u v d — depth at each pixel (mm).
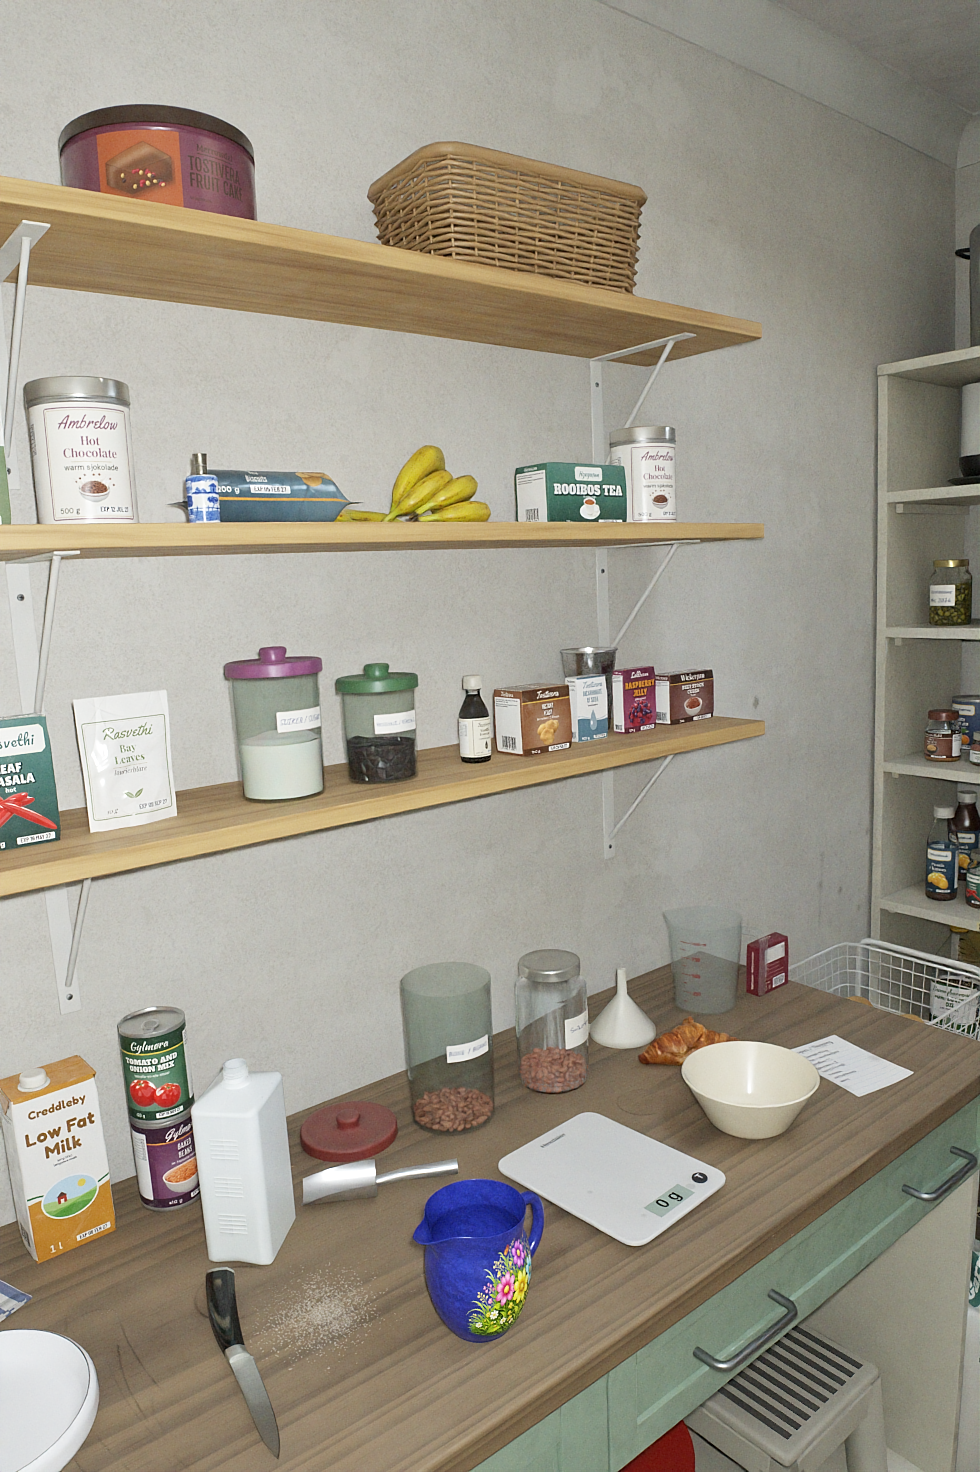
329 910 1343
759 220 1761
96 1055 1161
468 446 1411
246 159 974
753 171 1739
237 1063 1039
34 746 943
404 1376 863
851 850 2155
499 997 1552
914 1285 1547
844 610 2047
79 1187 1050
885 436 2030
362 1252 1034
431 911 1452
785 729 1956
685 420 1688
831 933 2139
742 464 1795
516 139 1408
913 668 2180
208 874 1229
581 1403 908
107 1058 1170
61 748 1103
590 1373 880
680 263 1644
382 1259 1021
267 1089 1029
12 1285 995
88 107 1047
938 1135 1316
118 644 1132
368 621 1337
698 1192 1081
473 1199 954
